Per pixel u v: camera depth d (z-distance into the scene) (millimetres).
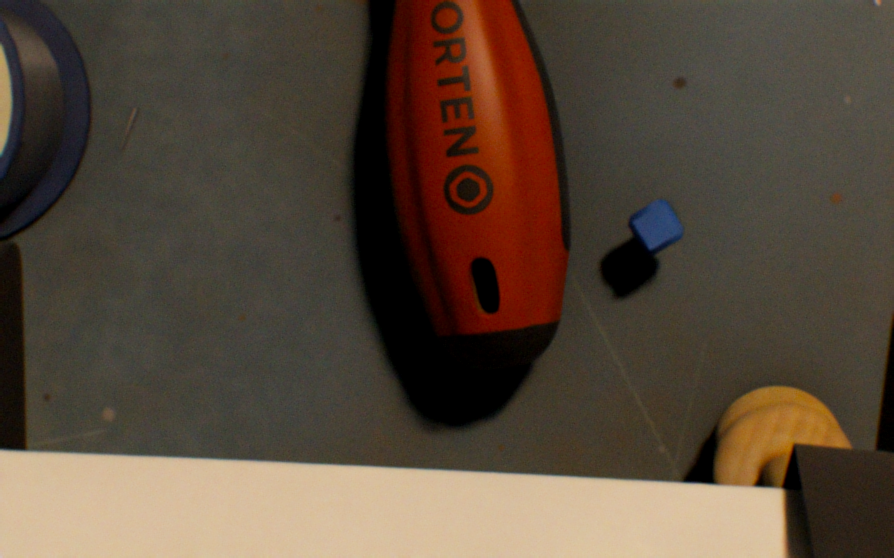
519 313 275
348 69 299
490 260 273
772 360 292
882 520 63
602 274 295
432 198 273
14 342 137
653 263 294
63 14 305
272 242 302
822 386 292
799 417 267
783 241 291
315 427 303
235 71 301
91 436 308
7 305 135
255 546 62
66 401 308
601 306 295
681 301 294
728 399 294
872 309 290
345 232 300
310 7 299
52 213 307
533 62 276
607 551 63
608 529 64
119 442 307
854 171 289
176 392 306
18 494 65
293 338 302
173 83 303
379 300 300
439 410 300
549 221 276
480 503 66
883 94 288
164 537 62
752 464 268
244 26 301
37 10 303
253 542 62
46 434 309
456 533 63
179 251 304
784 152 290
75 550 61
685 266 293
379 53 298
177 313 305
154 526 63
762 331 292
